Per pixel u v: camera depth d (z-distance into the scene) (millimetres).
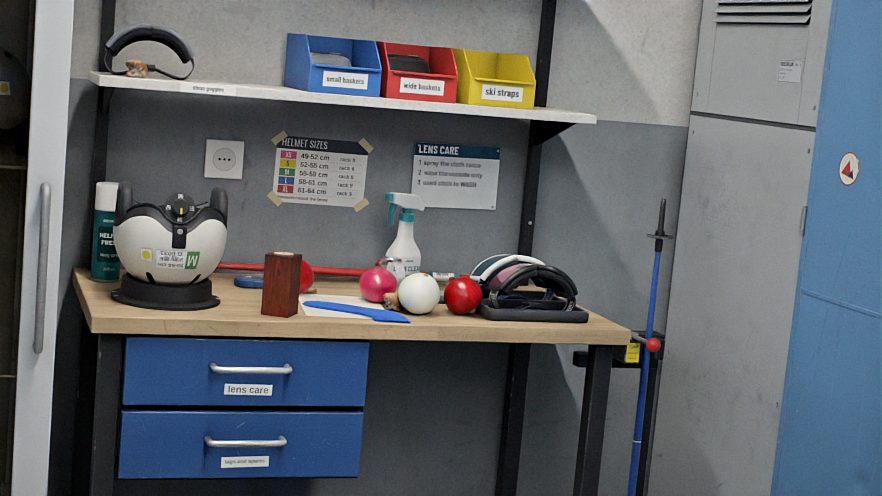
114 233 2679
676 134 3421
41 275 2403
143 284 2648
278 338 2658
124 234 2630
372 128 3181
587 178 3365
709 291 3268
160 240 2598
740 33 3187
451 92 2928
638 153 3397
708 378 3255
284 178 3136
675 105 3409
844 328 2727
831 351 2764
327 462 2711
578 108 3331
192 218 2615
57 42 2401
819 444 2789
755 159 3103
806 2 2947
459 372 3340
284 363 2654
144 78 2759
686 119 3424
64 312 3031
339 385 2695
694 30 3394
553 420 3436
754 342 3074
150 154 3036
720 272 3225
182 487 3172
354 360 2697
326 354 2677
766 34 3082
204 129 3064
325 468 2712
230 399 2632
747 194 3128
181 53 2803
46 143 2421
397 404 3303
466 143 3257
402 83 2896
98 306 2608
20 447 2486
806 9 2922
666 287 3477
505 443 3323
